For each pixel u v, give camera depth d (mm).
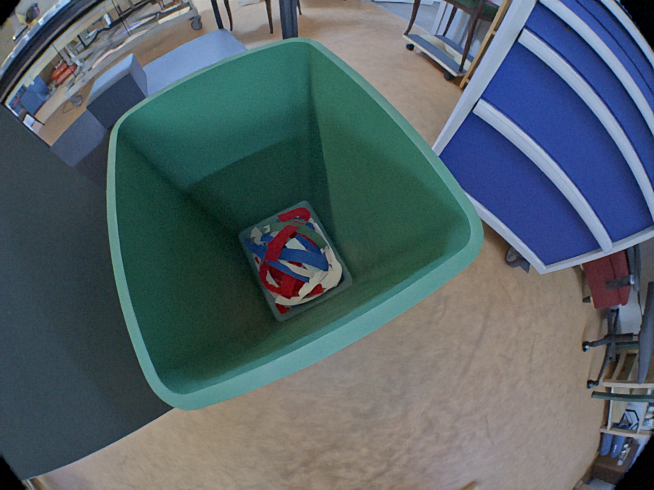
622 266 404
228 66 275
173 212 355
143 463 477
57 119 1134
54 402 82
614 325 525
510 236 583
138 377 245
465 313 700
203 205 532
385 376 646
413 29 1301
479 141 445
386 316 171
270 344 273
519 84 262
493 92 321
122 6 1648
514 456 482
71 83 940
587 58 100
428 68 1097
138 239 225
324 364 658
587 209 292
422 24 1366
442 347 669
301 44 288
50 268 162
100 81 563
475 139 449
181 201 412
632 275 316
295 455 558
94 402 140
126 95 620
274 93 368
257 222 776
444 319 696
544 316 681
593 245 334
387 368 653
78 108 1119
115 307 275
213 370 223
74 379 130
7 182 90
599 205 264
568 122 229
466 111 396
